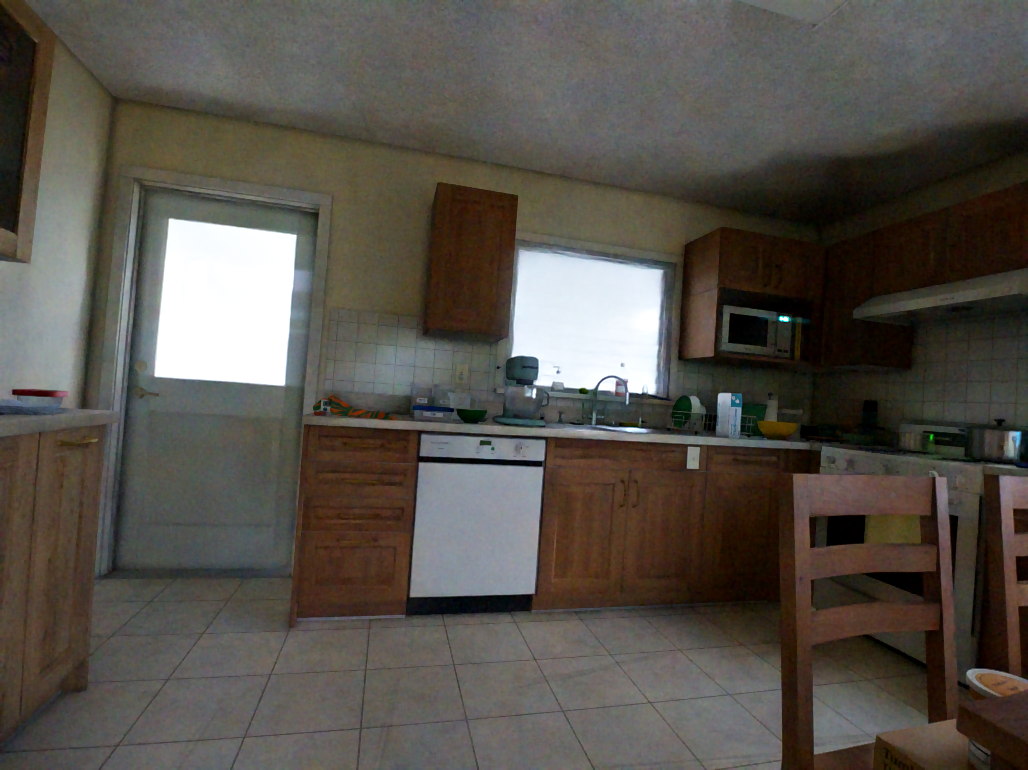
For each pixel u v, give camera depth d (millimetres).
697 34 1794
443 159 2850
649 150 2650
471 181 2888
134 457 2550
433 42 1935
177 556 2595
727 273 2855
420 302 2814
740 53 1873
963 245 2278
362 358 2728
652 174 2924
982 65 1817
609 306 3111
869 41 1754
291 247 2757
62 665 1438
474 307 2559
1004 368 2344
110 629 1949
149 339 2570
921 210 2795
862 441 2774
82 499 1496
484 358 2893
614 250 3089
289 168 2649
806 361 3033
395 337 2771
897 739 727
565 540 2388
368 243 2747
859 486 934
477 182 2897
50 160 2038
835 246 2974
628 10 1707
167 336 2605
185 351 2626
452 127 2558
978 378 2451
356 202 2732
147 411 2566
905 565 941
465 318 2547
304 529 2104
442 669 1856
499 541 2315
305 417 2077
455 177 2866
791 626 840
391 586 2191
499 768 1373
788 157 2609
